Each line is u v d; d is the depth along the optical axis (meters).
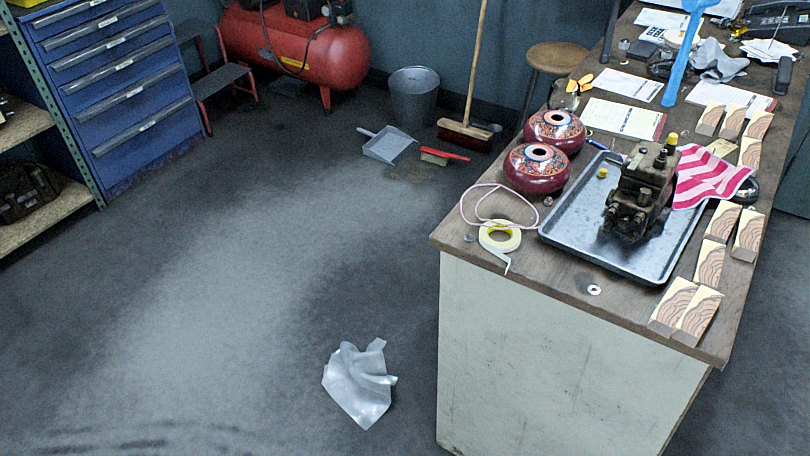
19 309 2.399
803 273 2.432
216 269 2.537
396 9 3.221
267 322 2.316
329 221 2.747
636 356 1.163
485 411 1.621
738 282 1.162
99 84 2.618
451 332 1.479
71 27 2.424
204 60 3.554
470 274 1.298
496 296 1.294
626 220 1.190
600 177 1.417
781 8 1.996
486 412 1.622
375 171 3.022
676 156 1.182
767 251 2.530
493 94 3.202
